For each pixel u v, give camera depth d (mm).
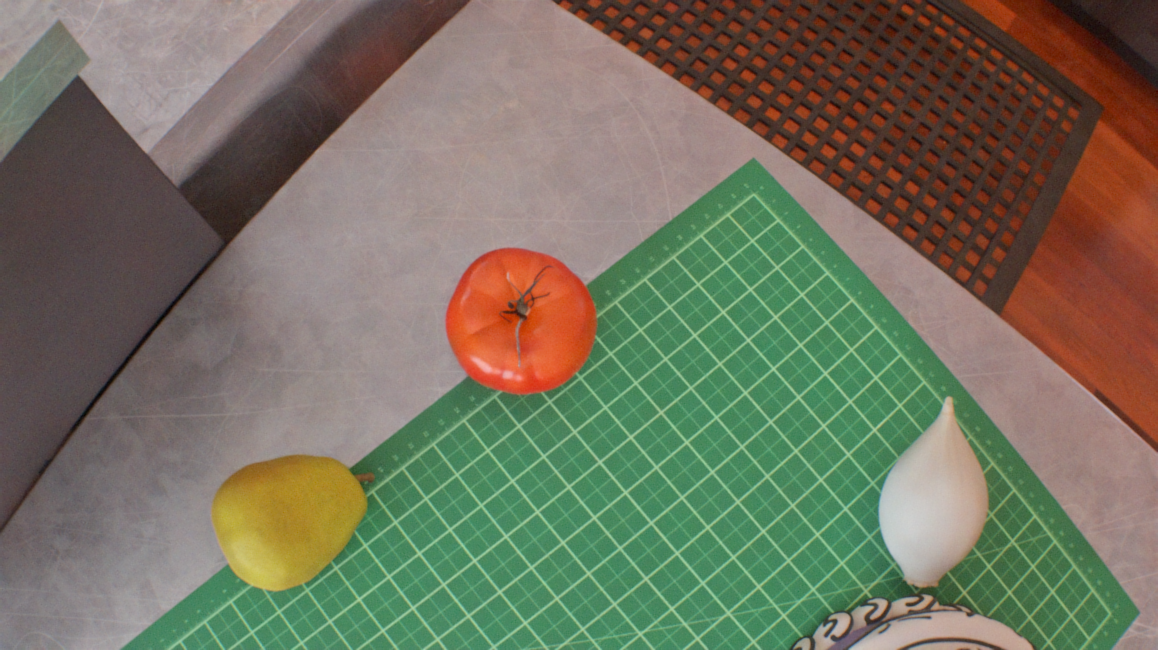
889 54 1585
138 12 573
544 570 548
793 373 585
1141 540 545
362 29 653
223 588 543
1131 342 1417
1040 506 553
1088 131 1546
